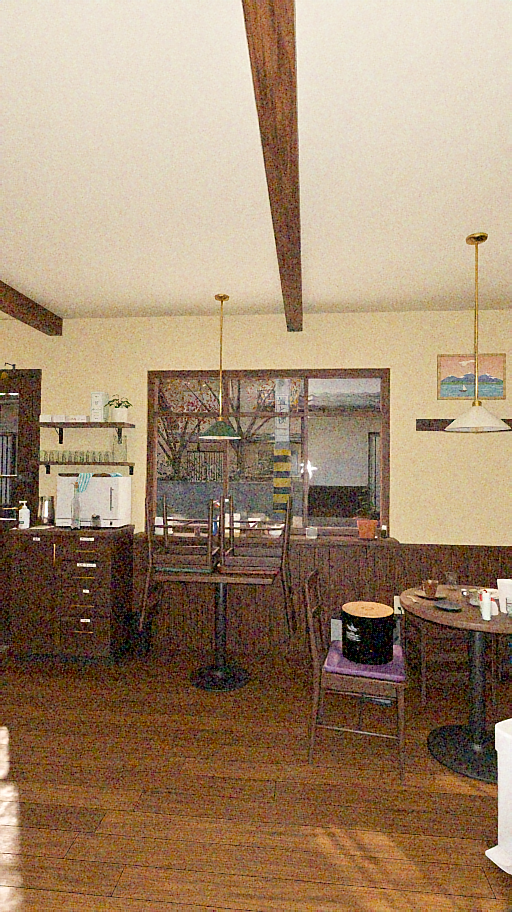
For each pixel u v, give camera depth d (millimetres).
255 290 3016
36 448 3611
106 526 3277
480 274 2735
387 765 2134
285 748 2256
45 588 3177
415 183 1875
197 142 1652
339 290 3001
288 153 1509
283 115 1347
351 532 3412
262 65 1181
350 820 1797
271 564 2795
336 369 3454
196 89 1421
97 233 2303
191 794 1931
